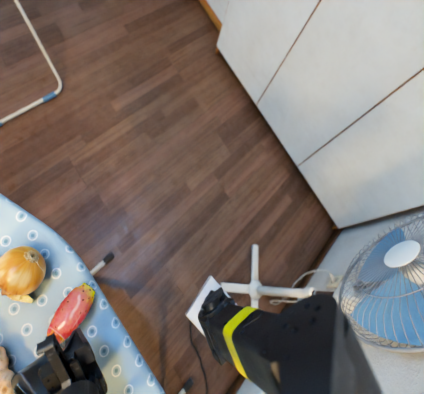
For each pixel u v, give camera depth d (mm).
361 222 1521
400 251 552
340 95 1230
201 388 1269
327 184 1584
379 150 1213
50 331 392
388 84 1045
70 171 1324
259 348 212
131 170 1427
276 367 146
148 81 1601
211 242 1473
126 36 1630
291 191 1745
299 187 1775
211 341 368
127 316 1244
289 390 119
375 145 1217
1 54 1357
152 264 1340
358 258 736
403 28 918
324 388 107
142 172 1444
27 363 414
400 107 1052
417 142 1067
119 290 1260
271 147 1783
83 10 1578
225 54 1727
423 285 595
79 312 415
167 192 1462
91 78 1485
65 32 1504
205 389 1274
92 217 1303
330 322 148
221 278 1439
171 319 1304
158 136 1530
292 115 1529
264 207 1645
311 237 1704
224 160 1636
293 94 1447
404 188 1209
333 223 1793
